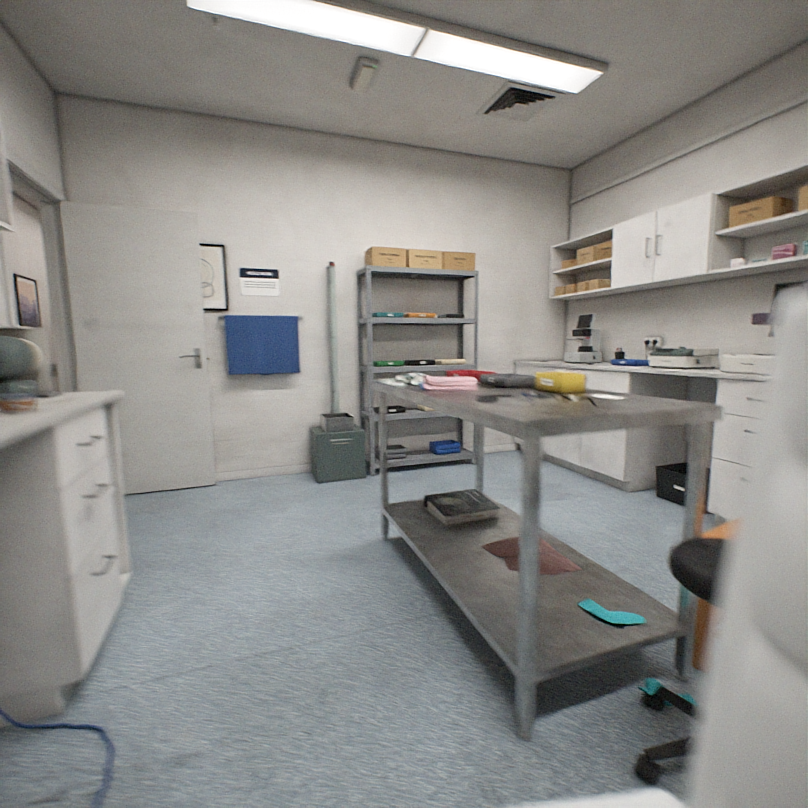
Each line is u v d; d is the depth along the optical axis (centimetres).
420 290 398.7
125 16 228.7
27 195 493.8
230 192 337.9
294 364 360.7
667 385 321.7
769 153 273.6
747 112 284.1
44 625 128.1
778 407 30.6
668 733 123.2
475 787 108.8
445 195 396.1
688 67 276.3
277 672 147.9
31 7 221.9
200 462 341.8
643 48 258.0
